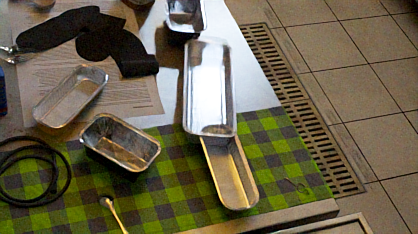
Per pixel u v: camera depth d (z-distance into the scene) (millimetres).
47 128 1341
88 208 1256
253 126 1468
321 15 3223
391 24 3270
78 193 1274
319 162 2591
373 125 2777
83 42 1543
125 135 1346
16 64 1473
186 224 1269
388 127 2784
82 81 1472
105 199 1261
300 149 1445
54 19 1583
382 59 3077
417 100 2928
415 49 3169
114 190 1293
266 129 1469
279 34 3073
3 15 1573
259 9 3173
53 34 1552
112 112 1427
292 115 2738
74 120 1394
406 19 3319
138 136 1330
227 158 1376
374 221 2442
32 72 1465
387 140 2732
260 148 1429
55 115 1394
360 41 3139
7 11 1585
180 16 1679
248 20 3103
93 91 1457
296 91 2849
